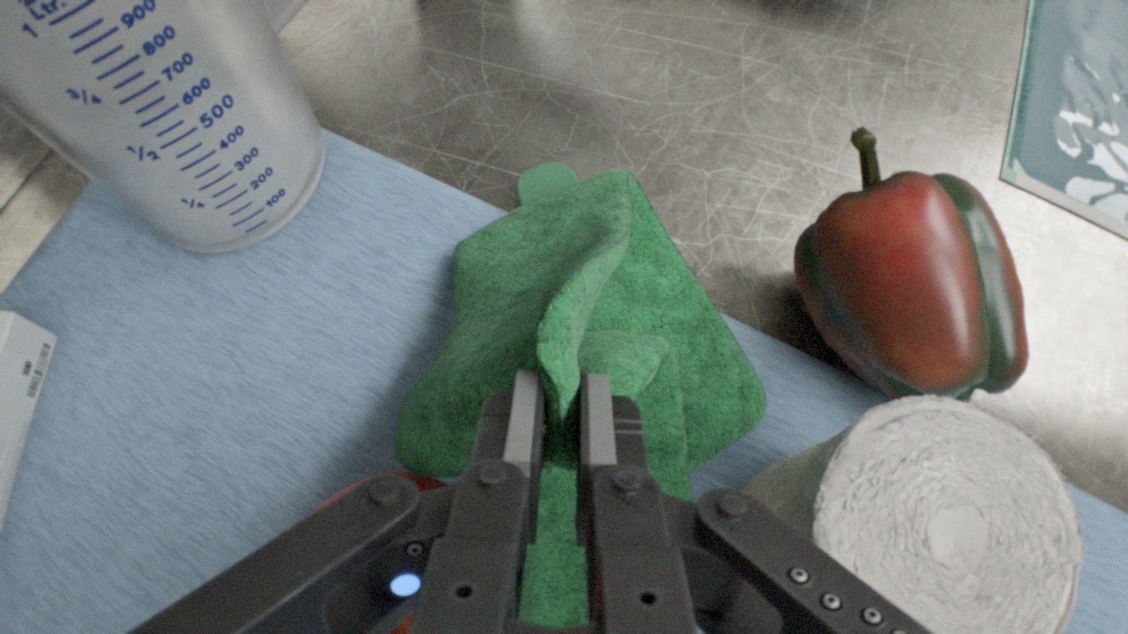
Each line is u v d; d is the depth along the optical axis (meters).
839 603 0.094
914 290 0.205
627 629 0.083
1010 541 0.130
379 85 0.325
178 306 0.280
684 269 0.267
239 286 0.283
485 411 0.145
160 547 0.240
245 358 0.270
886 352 0.215
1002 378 0.212
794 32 0.335
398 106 0.319
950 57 0.329
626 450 0.135
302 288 0.282
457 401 0.179
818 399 0.260
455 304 0.253
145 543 0.241
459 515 0.108
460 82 0.324
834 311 0.236
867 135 0.214
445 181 0.302
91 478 0.251
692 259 0.284
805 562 0.101
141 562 0.238
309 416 0.260
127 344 0.273
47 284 0.286
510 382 0.160
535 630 0.091
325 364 0.269
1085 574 0.229
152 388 0.265
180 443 0.256
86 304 0.281
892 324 0.211
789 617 0.097
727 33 0.334
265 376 0.267
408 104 0.319
